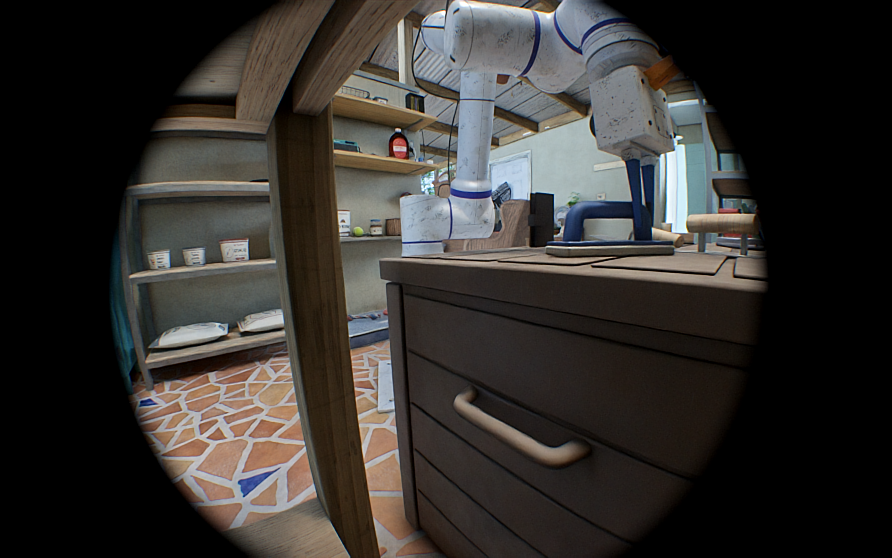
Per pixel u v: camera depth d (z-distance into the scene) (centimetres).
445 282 34.8
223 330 137.0
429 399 42.8
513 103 393.5
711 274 17.3
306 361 35.1
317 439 36.9
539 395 27.2
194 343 124.0
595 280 20.9
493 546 35.5
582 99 379.9
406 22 203.6
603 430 22.4
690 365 17.1
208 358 146.5
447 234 108.4
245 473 68.1
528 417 28.5
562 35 35.6
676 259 26.3
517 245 366.1
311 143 32.6
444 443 41.3
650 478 19.4
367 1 15.4
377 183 205.6
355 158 170.7
